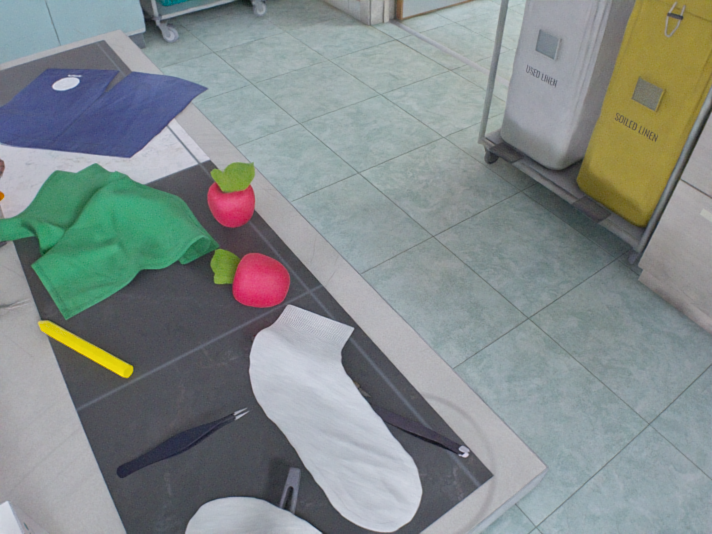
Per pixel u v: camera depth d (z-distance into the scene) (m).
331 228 1.768
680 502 1.155
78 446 0.450
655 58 1.324
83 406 0.475
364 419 0.465
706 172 1.229
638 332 1.481
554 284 1.603
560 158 1.737
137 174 0.707
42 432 0.458
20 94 0.854
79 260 0.585
